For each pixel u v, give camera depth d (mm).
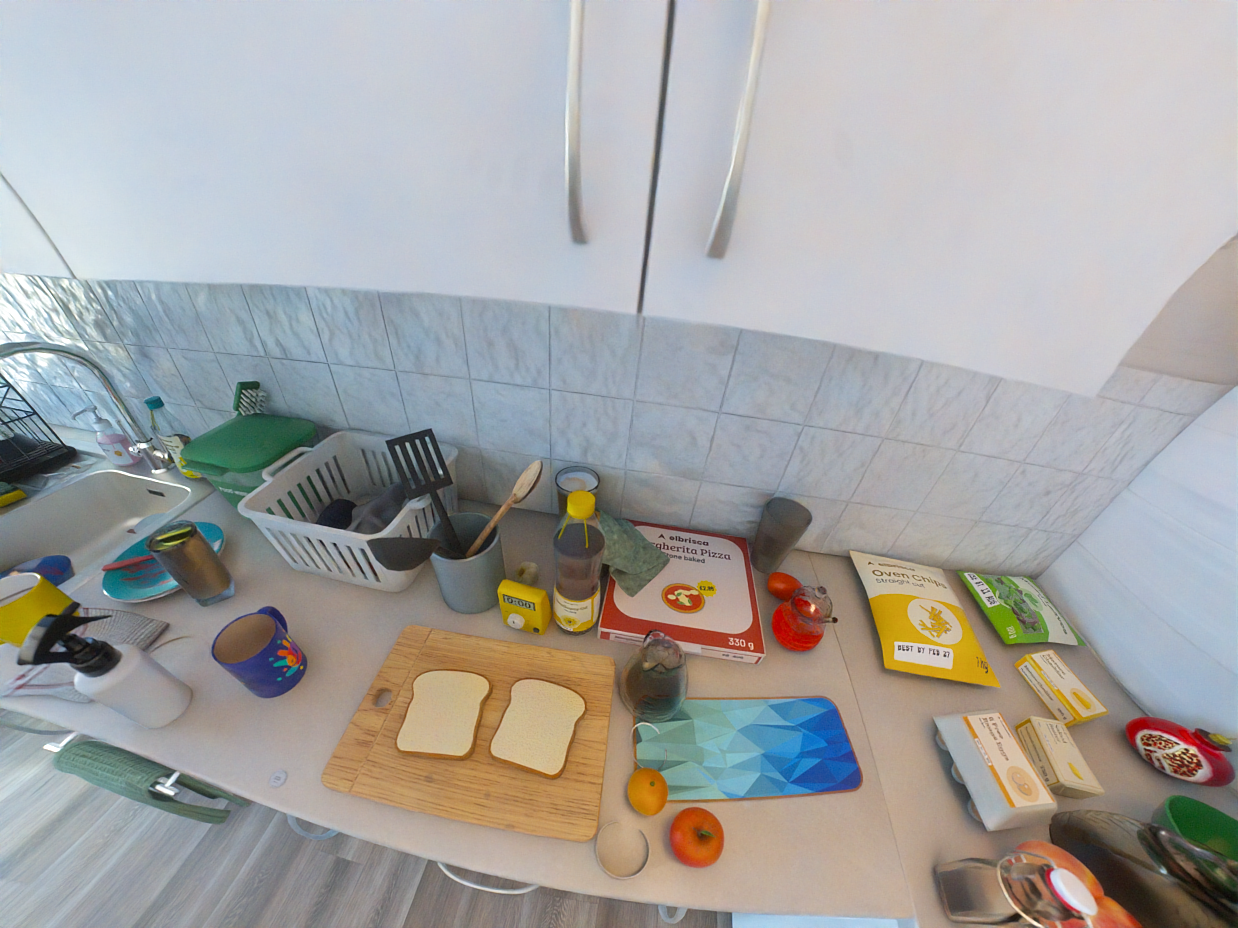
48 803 873
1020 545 716
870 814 413
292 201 260
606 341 604
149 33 204
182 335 700
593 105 209
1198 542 484
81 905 746
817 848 386
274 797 381
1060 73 161
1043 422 561
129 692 372
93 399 855
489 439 747
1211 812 365
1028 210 199
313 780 403
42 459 813
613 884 357
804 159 210
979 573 780
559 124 217
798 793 435
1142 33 151
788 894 350
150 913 745
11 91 232
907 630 595
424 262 277
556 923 838
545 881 355
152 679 396
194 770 385
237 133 234
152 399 697
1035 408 551
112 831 846
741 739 490
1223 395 479
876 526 740
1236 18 147
